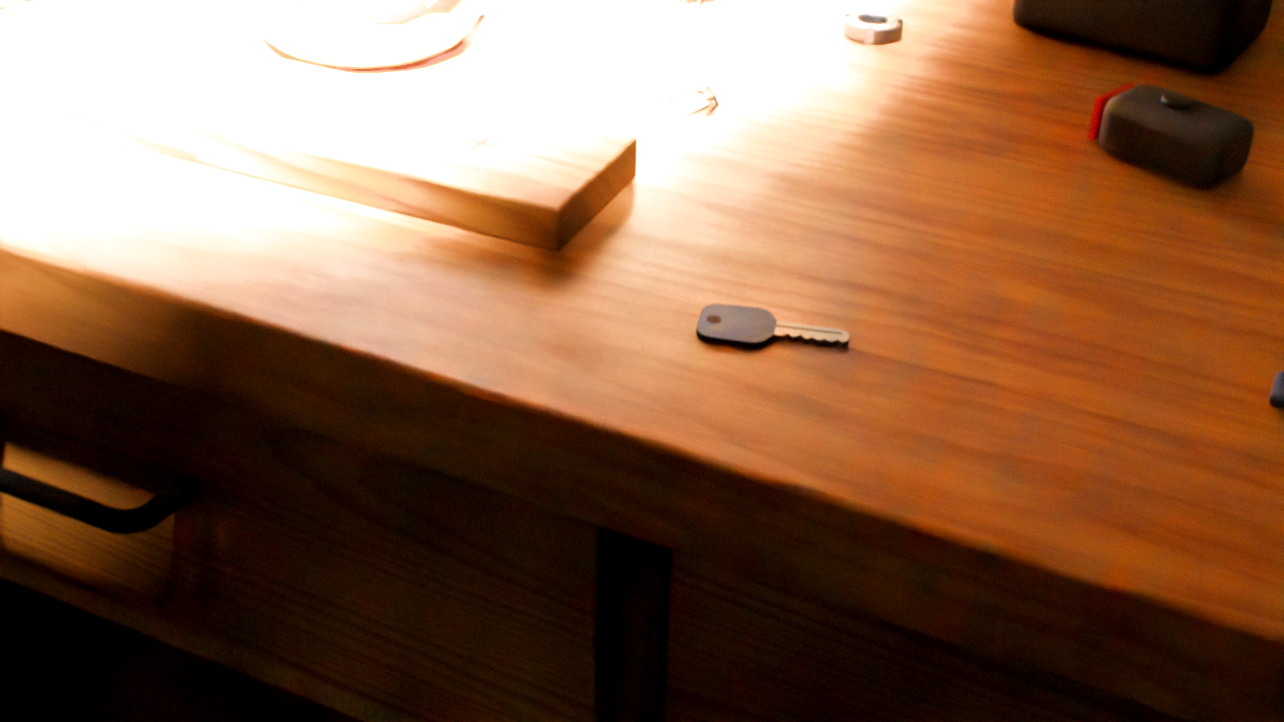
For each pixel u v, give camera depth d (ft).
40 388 2.257
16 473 2.203
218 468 2.172
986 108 2.372
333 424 1.847
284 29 2.369
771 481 1.615
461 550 2.042
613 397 1.721
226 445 2.142
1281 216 2.117
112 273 1.902
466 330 1.823
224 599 2.304
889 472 1.627
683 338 1.823
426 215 2.026
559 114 2.307
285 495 2.139
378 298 1.874
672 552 1.890
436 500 2.018
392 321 1.833
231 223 2.011
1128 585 1.496
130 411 2.195
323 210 2.047
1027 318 1.883
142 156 2.156
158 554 2.321
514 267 1.943
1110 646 1.530
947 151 2.247
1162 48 2.502
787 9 2.676
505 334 1.818
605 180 2.053
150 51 2.297
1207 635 1.478
